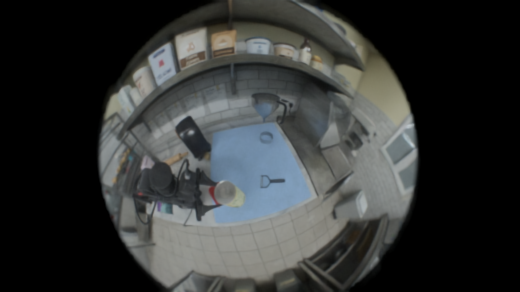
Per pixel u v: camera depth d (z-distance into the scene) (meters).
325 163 0.508
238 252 0.682
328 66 0.288
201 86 0.357
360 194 0.549
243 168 0.480
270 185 0.429
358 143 0.559
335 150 0.584
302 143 0.606
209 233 0.811
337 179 0.430
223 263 0.505
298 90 0.548
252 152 0.543
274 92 0.549
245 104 0.589
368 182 0.515
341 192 1.140
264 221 1.006
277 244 0.777
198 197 0.194
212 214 0.330
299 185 0.426
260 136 0.612
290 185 0.428
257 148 0.561
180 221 0.260
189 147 0.362
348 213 0.619
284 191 0.410
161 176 0.093
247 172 0.467
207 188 0.406
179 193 0.145
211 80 0.353
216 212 0.337
